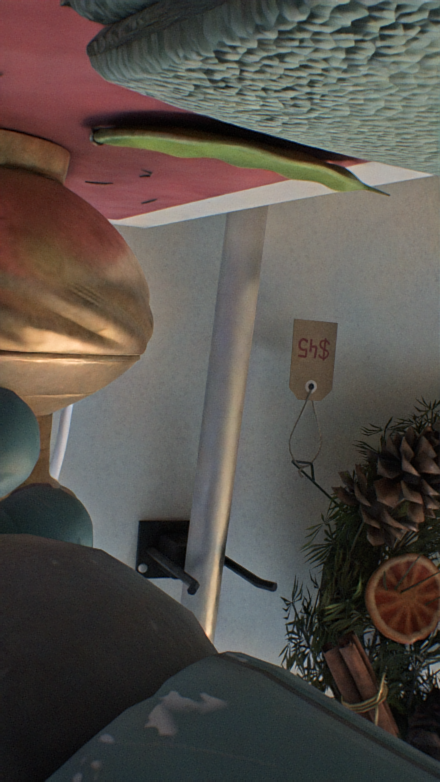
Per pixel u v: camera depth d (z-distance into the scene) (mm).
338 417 671
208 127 259
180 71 125
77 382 286
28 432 105
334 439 672
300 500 666
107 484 606
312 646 591
